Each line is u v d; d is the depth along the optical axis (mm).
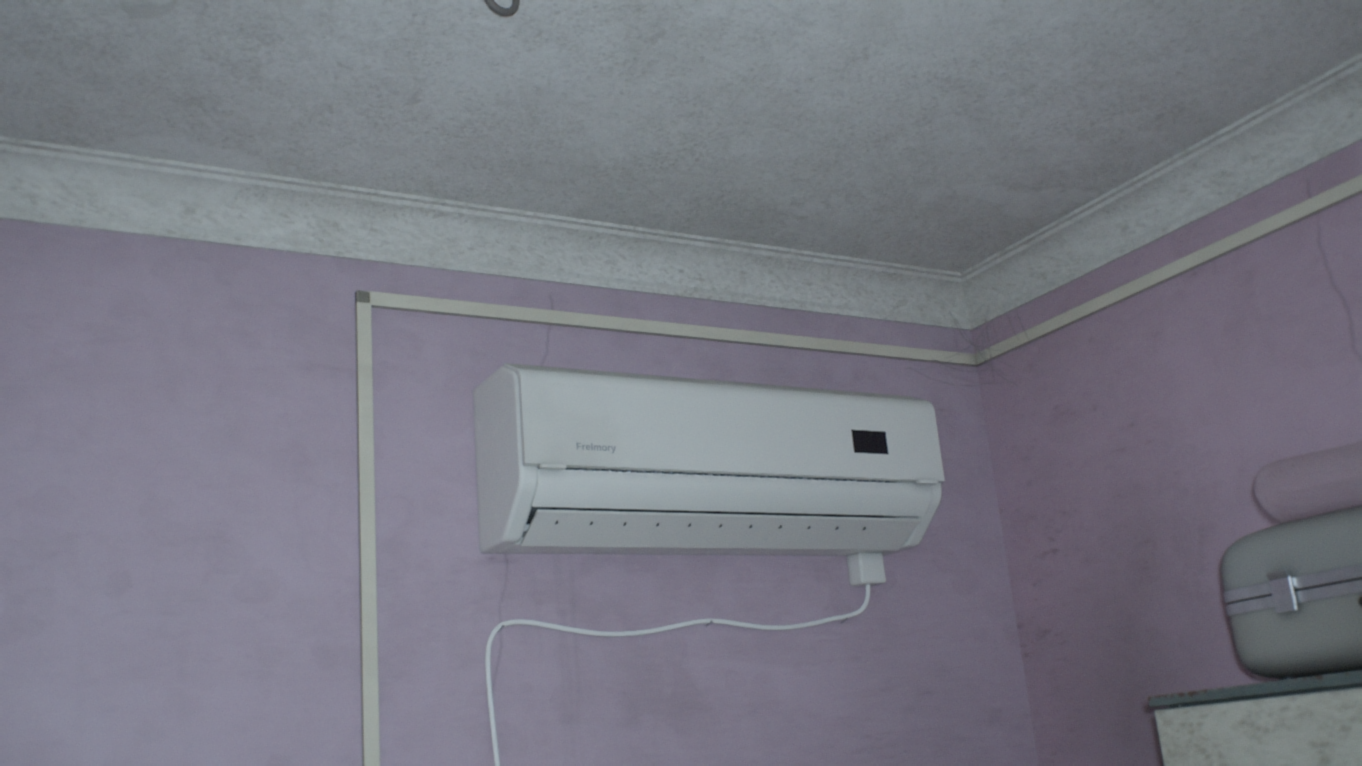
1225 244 2336
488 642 2162
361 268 2257
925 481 2446
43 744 1820
